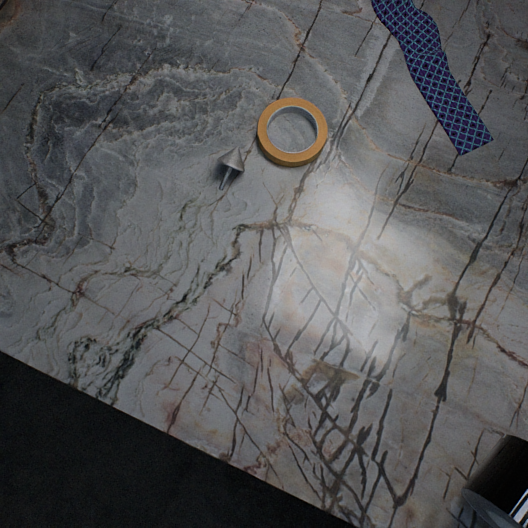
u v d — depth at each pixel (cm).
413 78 100.4
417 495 83.7
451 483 84.3
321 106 98.9
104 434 161.0
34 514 155.4
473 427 86.3
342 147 97.1
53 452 159.5
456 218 94.4
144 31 101.7
